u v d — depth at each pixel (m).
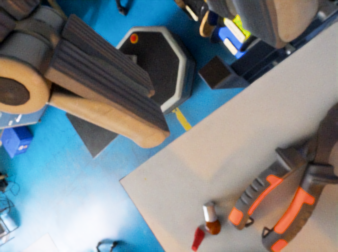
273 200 0.225
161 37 0.909
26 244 2.974
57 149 1.991
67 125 1.821
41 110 1.813
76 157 1.863
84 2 1.401
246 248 0.255
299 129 0.197
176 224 0.303
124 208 1.690
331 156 0.189
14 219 2.986
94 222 1.959
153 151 1.399
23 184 2.560
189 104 1.185
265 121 0.210
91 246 2.086
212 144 0.246
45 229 2.539
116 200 1.718
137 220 1.643
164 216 0.312
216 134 0.240
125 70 0.079
